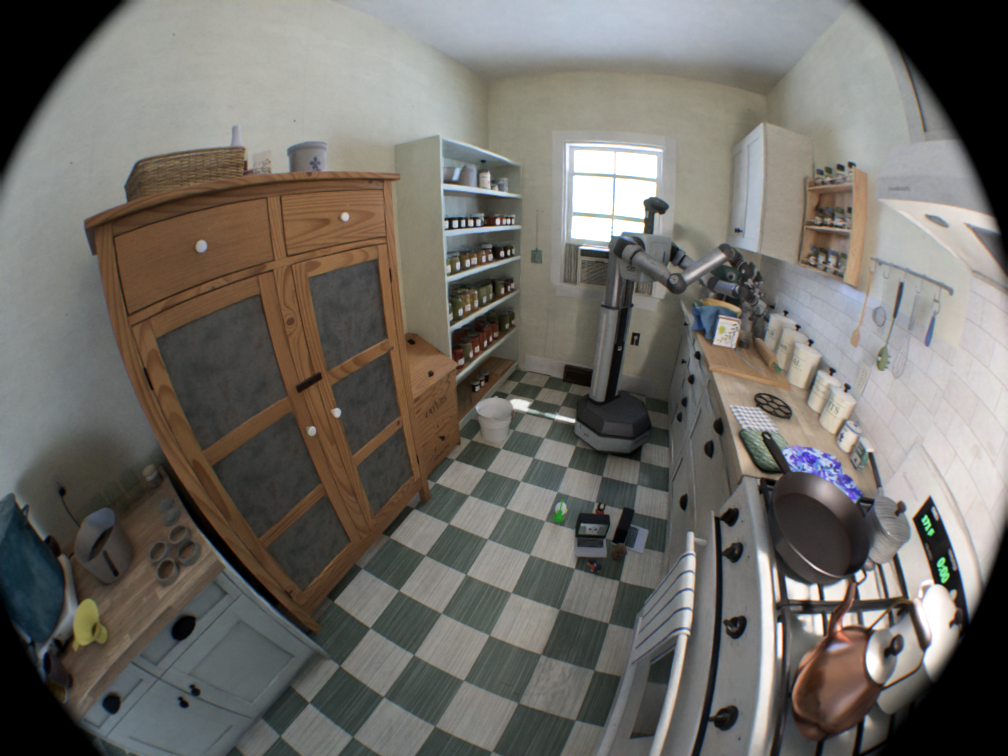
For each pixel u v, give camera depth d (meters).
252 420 0.743
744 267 1.064
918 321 0.328
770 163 0.973
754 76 0.927
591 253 2.307
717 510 0.825
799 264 1.089
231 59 0.481
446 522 1.639
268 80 0.677
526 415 2.511
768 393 0.971
